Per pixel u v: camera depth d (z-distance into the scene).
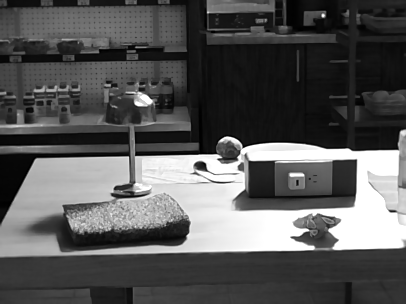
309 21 5.905
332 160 2.089
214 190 2.169
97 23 6.194
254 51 5.733
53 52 5.980
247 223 1.917
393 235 1.828
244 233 1.852
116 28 6.204
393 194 2.103
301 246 1.771
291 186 2.058
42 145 5.676
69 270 1.743
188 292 4.345
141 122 2.086
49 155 5.689
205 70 5.733
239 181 2.242
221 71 5.748
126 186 2.144
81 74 6.250
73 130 5.658
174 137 5.697
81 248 1.775
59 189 2.195
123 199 2.104
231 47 5.724
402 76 5.795
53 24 6.184
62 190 2.186
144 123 2.090
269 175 2.089
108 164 2.431
